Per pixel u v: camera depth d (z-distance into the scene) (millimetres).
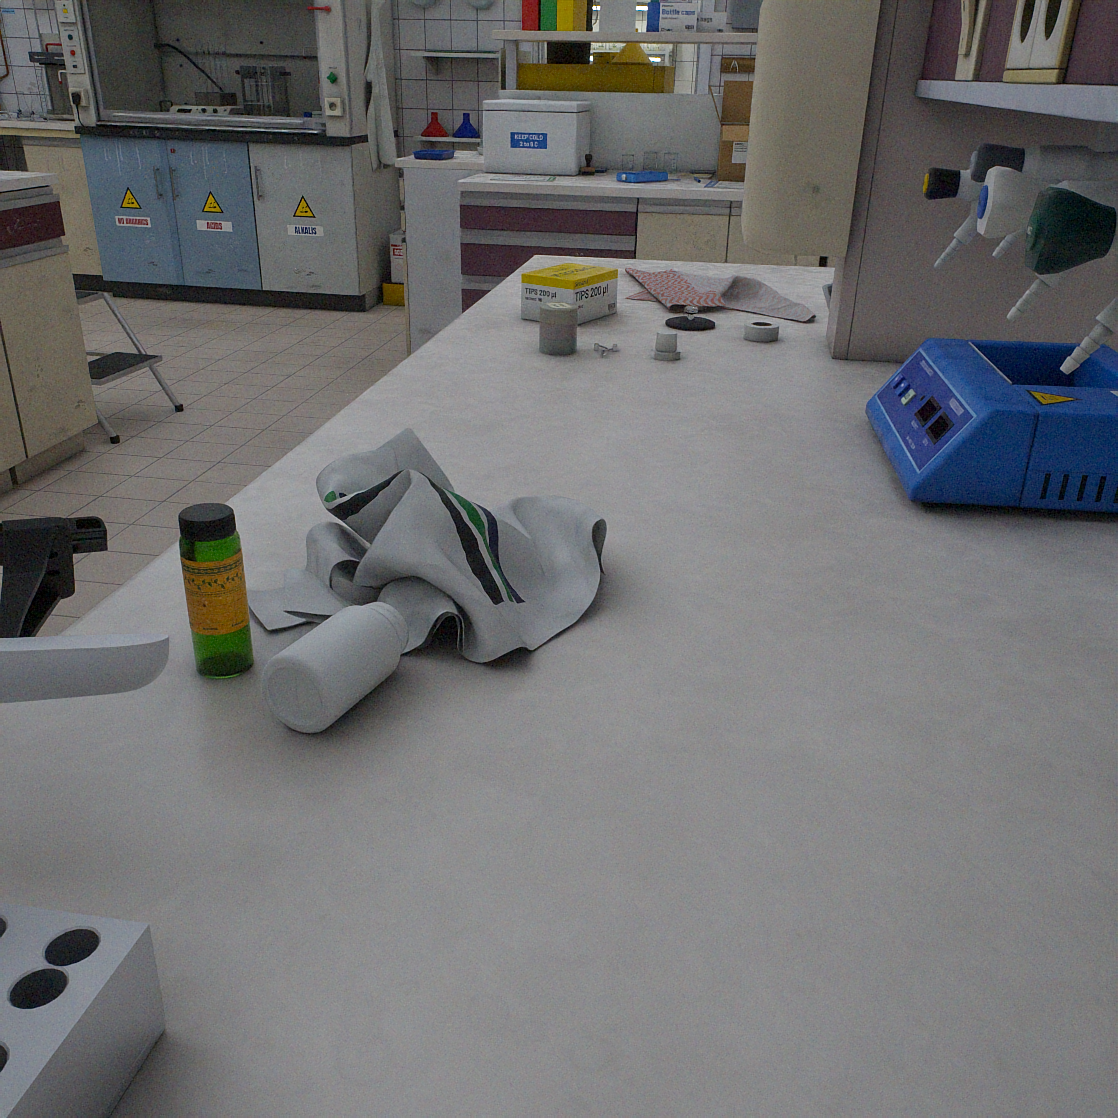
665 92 4034
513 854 493
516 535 733
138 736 575
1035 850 504
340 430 1066
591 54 8949
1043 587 764
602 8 3811
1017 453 862
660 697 619
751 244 1331
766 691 628
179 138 5621
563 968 431
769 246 1315
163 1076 384
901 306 1332
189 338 5270
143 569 765
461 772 550
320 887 471
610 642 678
